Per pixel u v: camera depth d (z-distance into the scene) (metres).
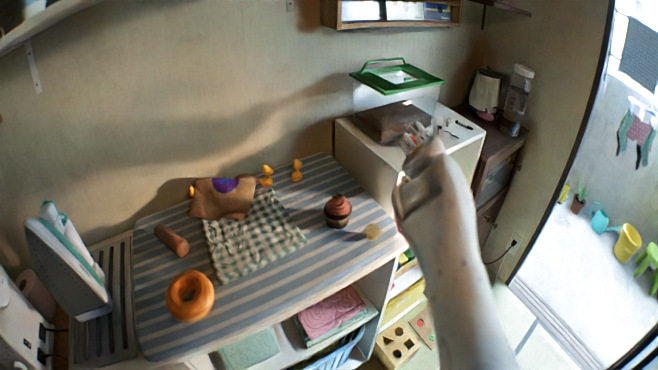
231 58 0.618
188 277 0.475
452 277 0.277
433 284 0.292
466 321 0.245
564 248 1.471
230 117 0.690
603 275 1.224
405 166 0.422
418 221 0.337
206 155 0.701
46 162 0.435
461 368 0.222
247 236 0.596
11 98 0.314
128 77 0.497
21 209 0.414
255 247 0.574
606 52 0.598
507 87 1.089
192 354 0.418
